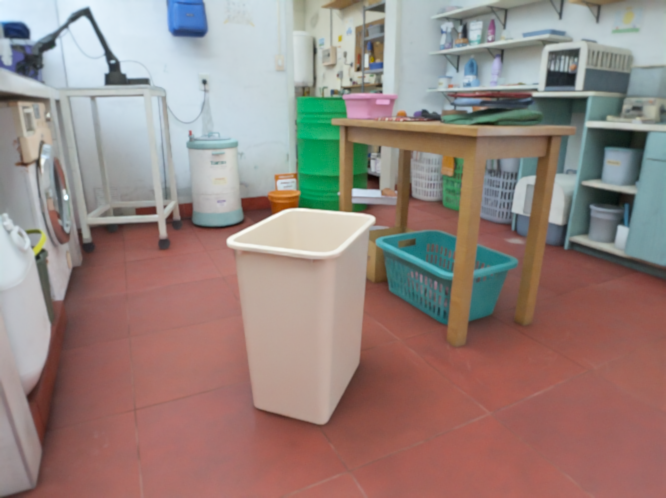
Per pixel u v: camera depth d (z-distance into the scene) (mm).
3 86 1155
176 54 2957
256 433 1107
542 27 3014
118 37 2771
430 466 1002
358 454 1040
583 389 1273
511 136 1364
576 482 946
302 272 994
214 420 1152
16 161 1496
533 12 3059
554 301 1869
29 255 1107
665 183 1995
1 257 955
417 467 999
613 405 1198
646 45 2412
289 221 1354
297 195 3208
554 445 1058
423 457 1029
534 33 2845
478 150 1299
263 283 1043
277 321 1067
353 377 1345
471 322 1690
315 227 1355
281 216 1304
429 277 1660
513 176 2969
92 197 2979
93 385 1288
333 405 1174
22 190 1530
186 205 3287
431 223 3137
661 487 920
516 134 1310
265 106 3339
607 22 2594
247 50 3159
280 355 1100
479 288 1629
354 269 1166
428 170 3835
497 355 1461
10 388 878
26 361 1000
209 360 1431
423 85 3916
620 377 1326
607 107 2368
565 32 2806
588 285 2038
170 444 1064
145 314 1745
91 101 2618
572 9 2787
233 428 1124
